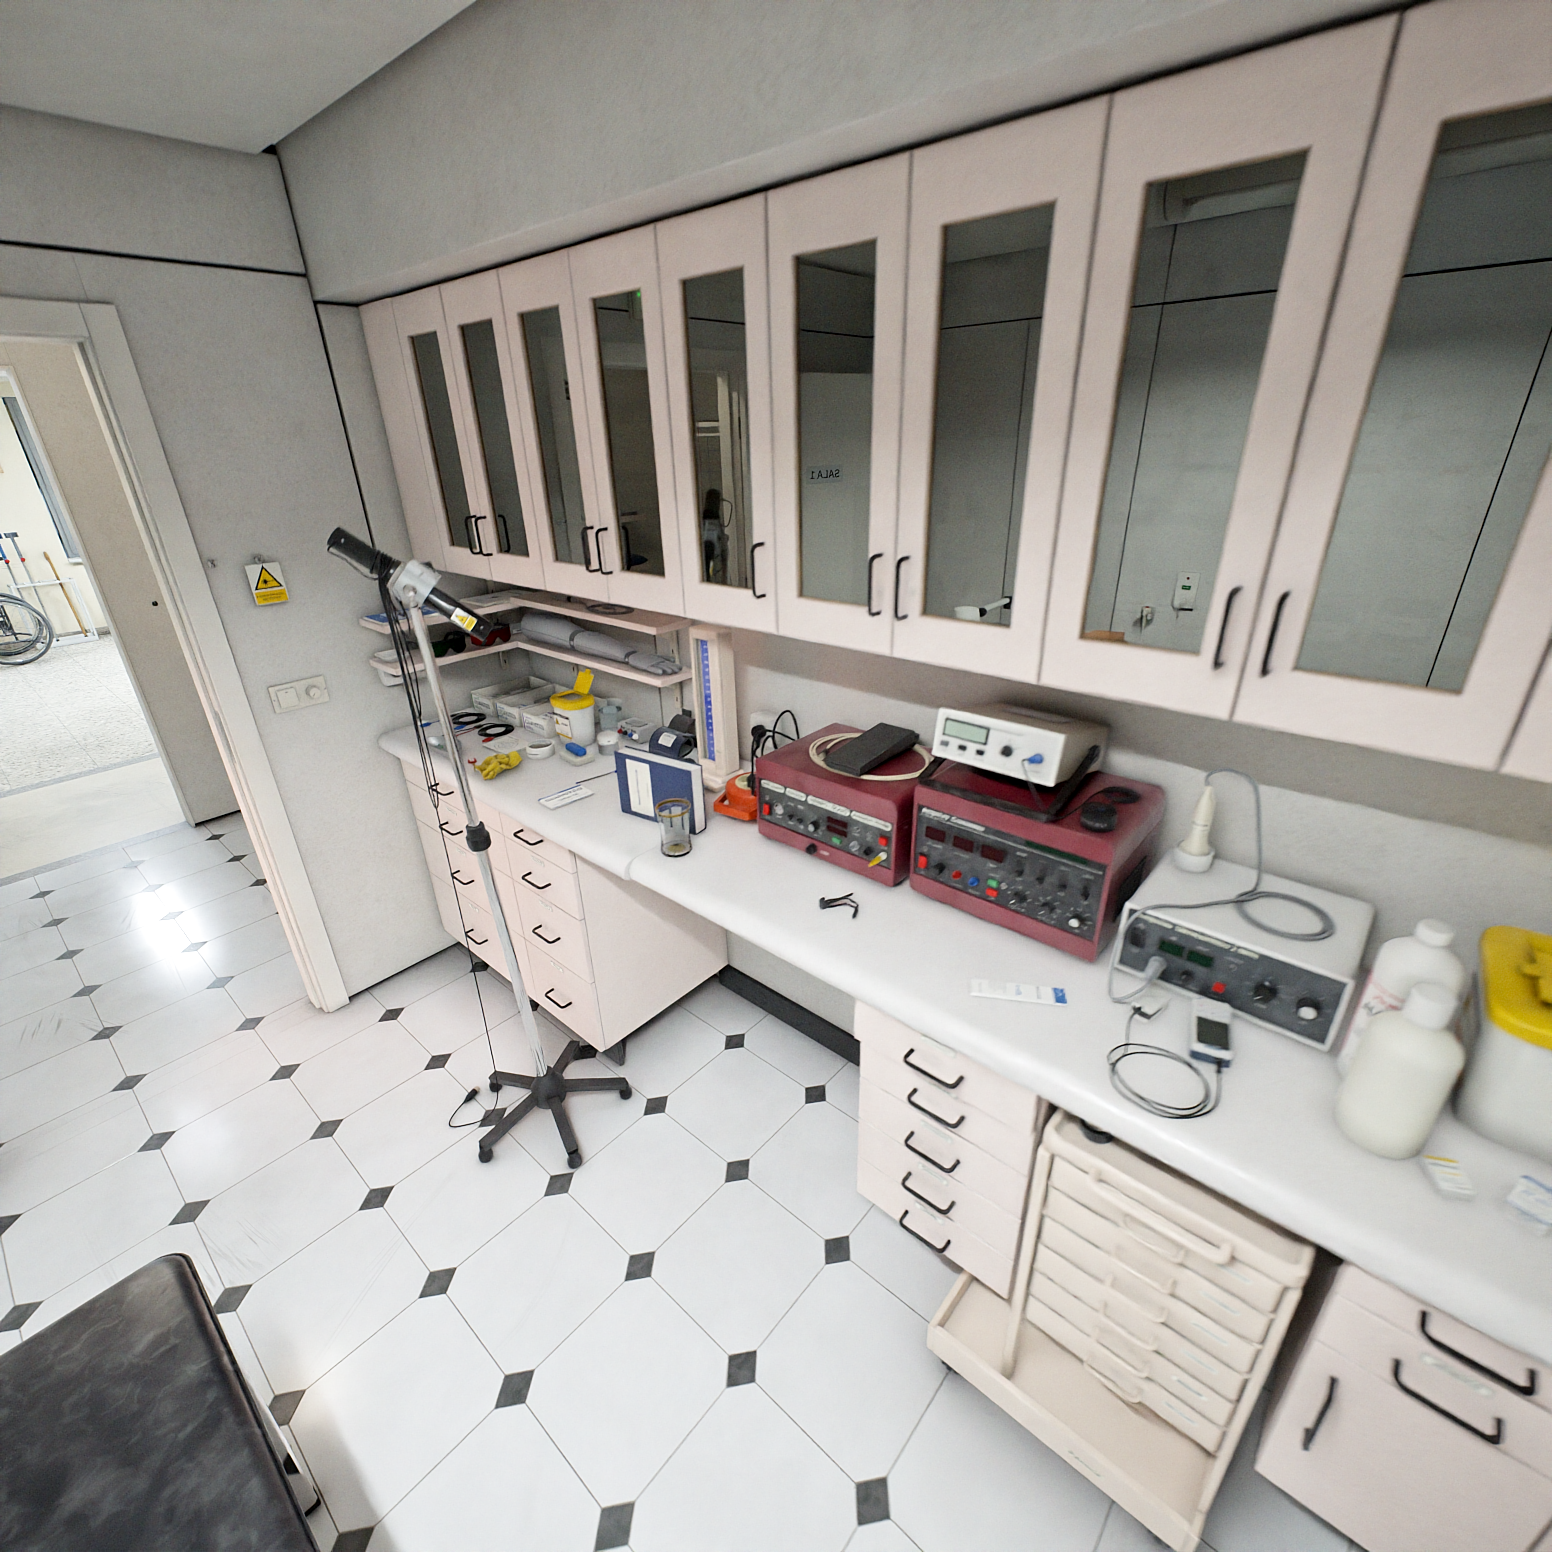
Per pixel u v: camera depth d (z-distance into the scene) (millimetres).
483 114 1405
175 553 1977
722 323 1515
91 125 1683
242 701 2177
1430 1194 938
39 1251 1864
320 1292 1757
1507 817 1128
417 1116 2206
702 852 1745
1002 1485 1406
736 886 1612
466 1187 1993
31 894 3363
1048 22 804
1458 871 1189
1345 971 1103
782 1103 2216
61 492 3225
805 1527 1360
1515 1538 930
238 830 3869
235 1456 887
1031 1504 1381
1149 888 1311
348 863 2539
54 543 7551
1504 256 753
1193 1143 1016
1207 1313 1112
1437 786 1171
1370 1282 943
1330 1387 1009
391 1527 1374
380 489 2315
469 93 1410
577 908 2060
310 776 2378
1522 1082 952
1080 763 1392
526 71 1302
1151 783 1461
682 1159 2053
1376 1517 1049
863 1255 1803
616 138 1224
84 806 4174
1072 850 1287
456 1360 1620
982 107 934
